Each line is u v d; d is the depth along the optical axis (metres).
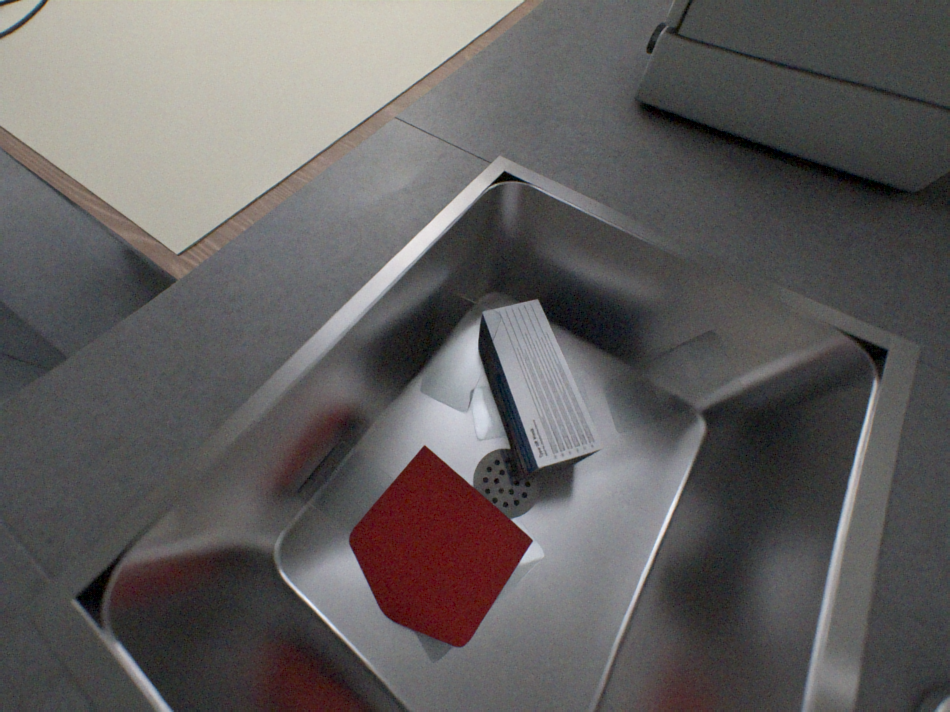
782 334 0.327
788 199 0.363
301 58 0.615
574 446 0.353
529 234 0.424
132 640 0.214
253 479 0.298
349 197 0.362
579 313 0.478
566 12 0.526
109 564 0.223
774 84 0.351
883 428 0.261
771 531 0.279
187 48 0.620
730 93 0.372
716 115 0.391
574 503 0.423
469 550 0.391
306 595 0.382
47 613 0.212
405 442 0.453
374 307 0.309
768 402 0.372
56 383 0.274
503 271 0.503
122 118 0.537
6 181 1.625
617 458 0.445
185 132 0.527
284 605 0.351
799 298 0.310
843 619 0.213
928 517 0.238
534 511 0.419
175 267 0.424
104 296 1.373
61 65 0.588
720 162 0.388
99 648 0.205
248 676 0.248
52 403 0.267
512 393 0.376
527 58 0.475
